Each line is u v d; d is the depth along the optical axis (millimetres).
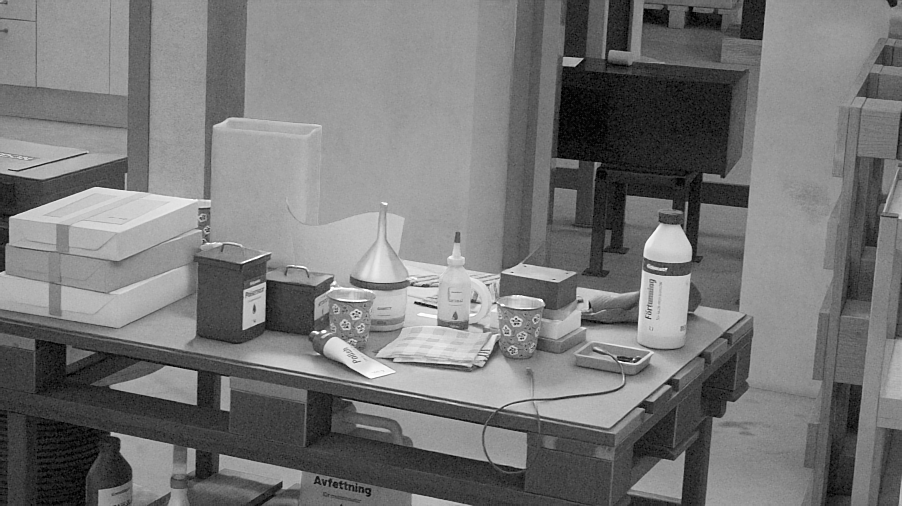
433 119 5616
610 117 6556
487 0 5521
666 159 6536
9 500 3594
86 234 3417
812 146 5298
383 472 3213
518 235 6563
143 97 6373
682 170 6529
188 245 3632
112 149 8298
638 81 6506
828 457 4233
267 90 5731
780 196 5361
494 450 4883
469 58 5550
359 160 5701
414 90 5613
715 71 6683
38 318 3470
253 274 3382
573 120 6913
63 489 4129
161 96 6369
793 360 5435
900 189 3802
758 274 5429
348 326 3351
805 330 5404
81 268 3428
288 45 5685
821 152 5291
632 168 6552
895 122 3962
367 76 5641
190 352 3329
